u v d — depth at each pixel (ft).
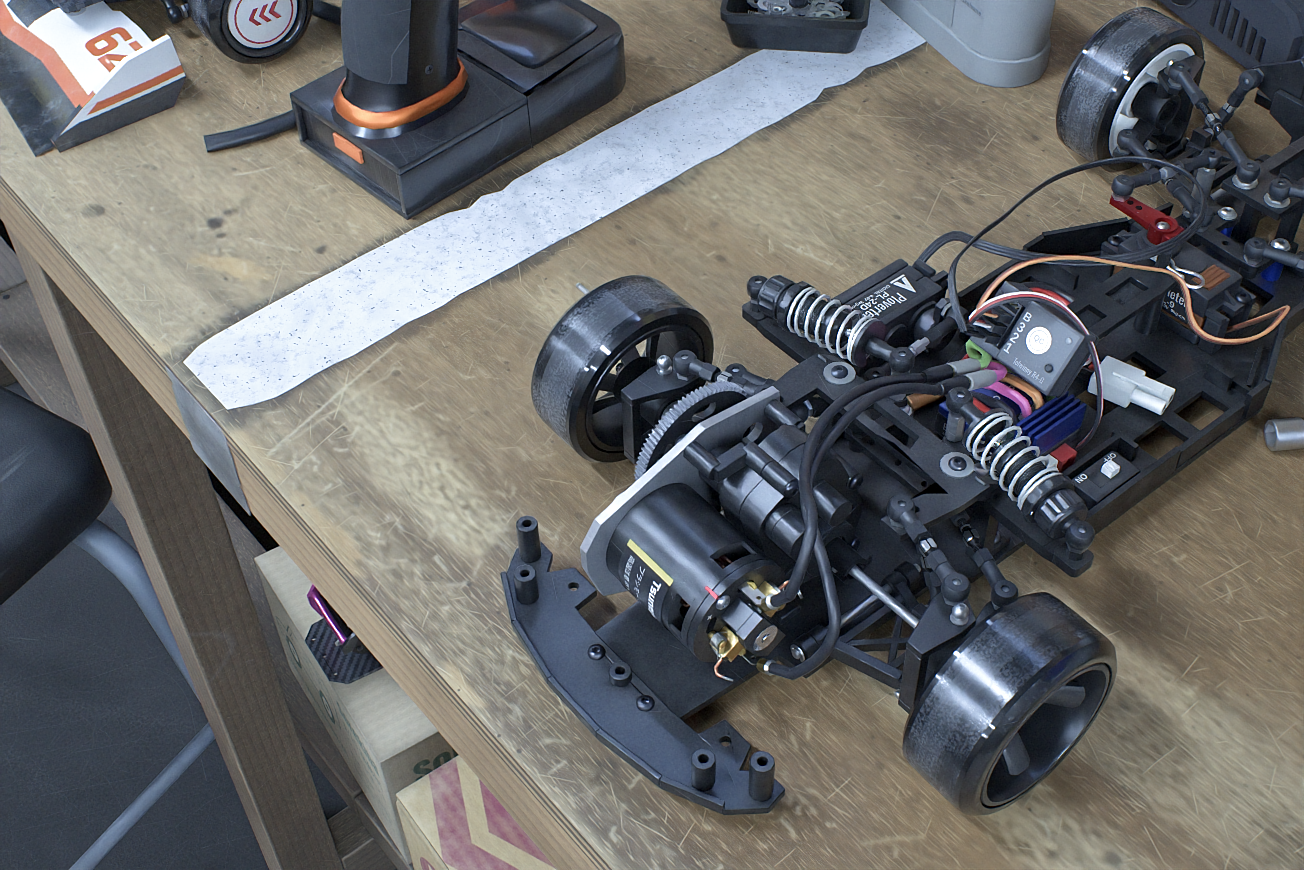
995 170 2.194
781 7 2.425
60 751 4.514
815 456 1.511
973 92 2.320
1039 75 2.332
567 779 1.557
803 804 1.530
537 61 2.236
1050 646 1.397
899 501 1.543
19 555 3.162
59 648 4.760
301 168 2.240
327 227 2.149
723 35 2.440
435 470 1.840
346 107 2.137
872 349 1.675
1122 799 1.525
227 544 3.104
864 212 2.139
